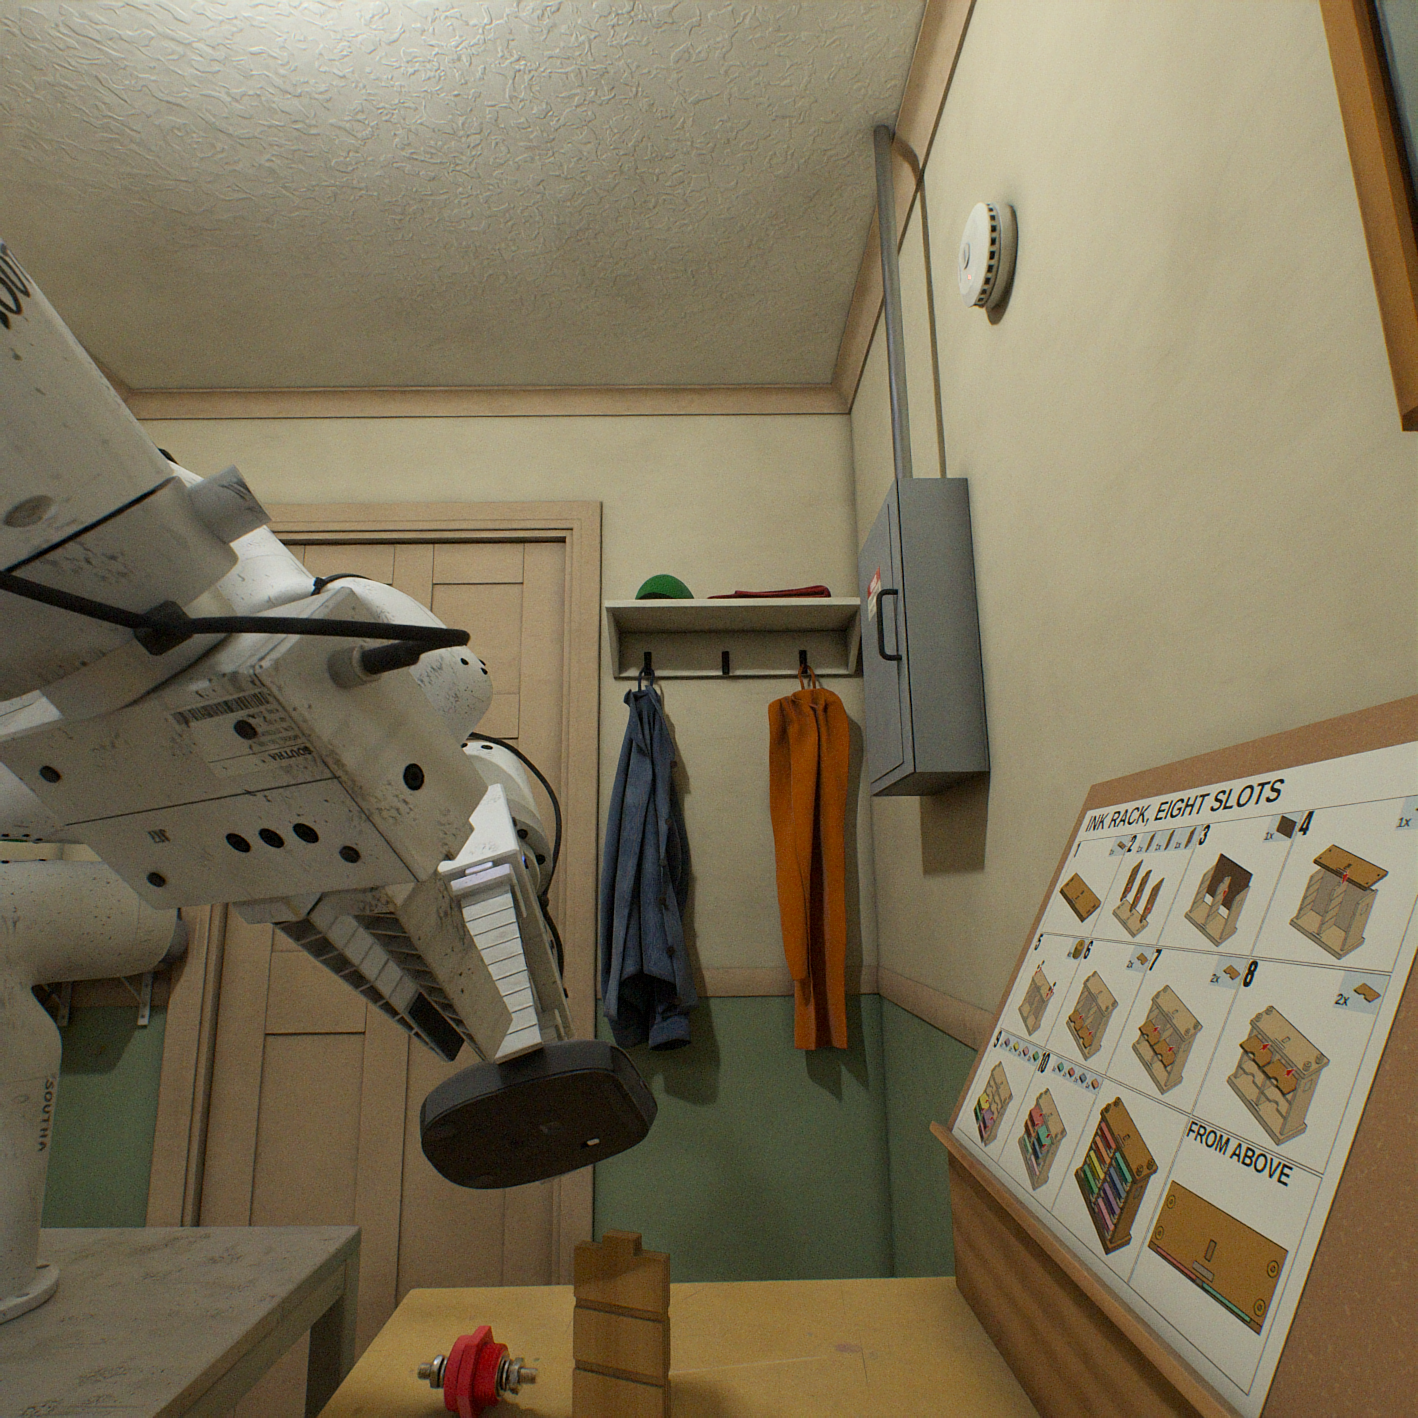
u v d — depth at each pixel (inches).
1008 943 46.30
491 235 69.55
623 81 56.50
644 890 76.31
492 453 91.03
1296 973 17.00
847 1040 79.87
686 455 91.28
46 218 66.95
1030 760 42.89
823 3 51.70
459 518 88.97
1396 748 17.36
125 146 60.68
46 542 8.56
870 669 59.89
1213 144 27.04
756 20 52.66
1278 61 23.95
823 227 69.27
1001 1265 24.44
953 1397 22.63
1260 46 24.71
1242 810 21.68
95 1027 79.21
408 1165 78.64
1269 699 24.74
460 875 17.82
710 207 67.07
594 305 78.05
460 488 90.20
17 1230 24.99
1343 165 21.61
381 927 12.15
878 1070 79.39
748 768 84.77
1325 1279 13.18
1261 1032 17.14
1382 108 19.46
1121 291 33.06
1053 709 40.00
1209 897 21.21
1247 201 25.41
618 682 86.31
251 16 51.87
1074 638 37.66
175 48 53.74
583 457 91.08
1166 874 23.78
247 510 10.21
